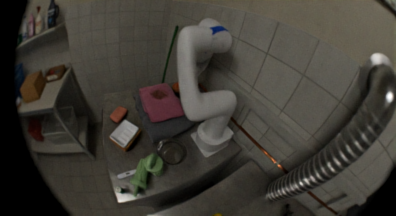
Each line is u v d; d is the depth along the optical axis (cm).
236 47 53.5
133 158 33.6
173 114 48.7
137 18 96.9
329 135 25.1
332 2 20.4
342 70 22.1
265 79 44.4
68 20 47.0
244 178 37.4
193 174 36.0
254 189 33.1
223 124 39.7
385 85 6.4
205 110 31.6
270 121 40.3
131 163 31.5
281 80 39.2
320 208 16.0
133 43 107.2
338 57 22.7
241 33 50.1
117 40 94.3
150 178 29.6
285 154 38.6
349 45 19.5
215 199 28.5
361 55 16.5
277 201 25.9
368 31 12.9
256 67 46.9
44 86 29.4
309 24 28.6
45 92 28.3
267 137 45.6
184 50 30.4
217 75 61.1
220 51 38.8
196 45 31.9
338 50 22.4
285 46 36.2
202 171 37.9
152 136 40.9
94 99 100.1
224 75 58.3
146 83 140.1
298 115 34.8
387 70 6.4
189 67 30.2
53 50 42.9
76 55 67.9
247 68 50.5
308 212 17.8
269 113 41.2
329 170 14.3
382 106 6.3
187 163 39.5
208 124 41.5
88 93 92.0
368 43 13.8
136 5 89.3
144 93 50.5
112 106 49.7
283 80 38.5
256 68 47.0
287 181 25.4
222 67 62.8
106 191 49.6
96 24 71.9
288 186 23.6
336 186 16.5
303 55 31.8
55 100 33.3
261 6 40.7
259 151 49.4
